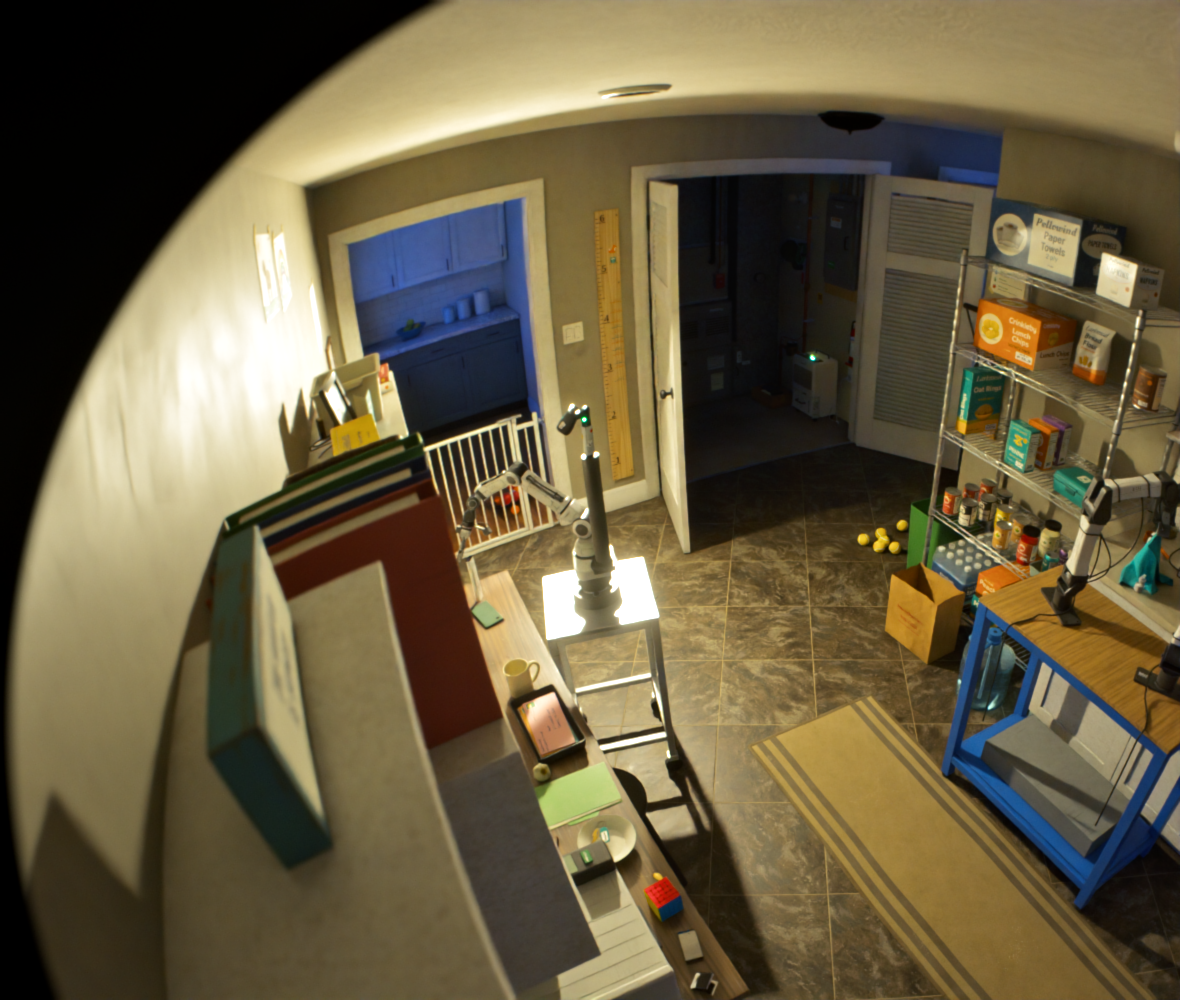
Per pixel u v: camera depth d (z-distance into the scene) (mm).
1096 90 823
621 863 1736
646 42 658
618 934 1442
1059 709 2980
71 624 234
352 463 688
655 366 3826
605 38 588
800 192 4613
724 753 3018
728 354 5430
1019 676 3439
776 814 2817
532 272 3079
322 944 281
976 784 2808
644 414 4049
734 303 5191
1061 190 2398
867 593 3831
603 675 3310
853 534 4238
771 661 3423
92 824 221
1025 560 3046
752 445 5062
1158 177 2004
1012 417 3294
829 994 2311
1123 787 2796
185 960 256
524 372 5408
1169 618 2309
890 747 3080
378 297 4555
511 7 352
